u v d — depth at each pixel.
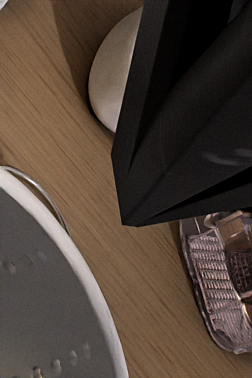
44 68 0.395
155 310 0.390
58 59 0.405
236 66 0.094
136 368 0.367
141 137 0.122
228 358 0.416
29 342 0.235
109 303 0.370
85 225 0.377
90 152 0.397
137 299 0.384
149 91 0.119
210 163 0.111
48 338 0.229
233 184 0.119
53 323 0.226
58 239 0.201
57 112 0.390
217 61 0.100
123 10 0.459
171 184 0.116
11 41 0.385
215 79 0.099
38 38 0.400
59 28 0.414
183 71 0.116
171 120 0.112
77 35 0.422
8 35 0.385
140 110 0.121
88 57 0.422
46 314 0.227
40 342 0.232
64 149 0.385
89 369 0.216
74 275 0.206
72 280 0.209
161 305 0.394
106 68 0.399
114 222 0.391
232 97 0.095
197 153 0.108
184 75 0.112
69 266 0.206
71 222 0.371
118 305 0.374
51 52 0.403
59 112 0.391
